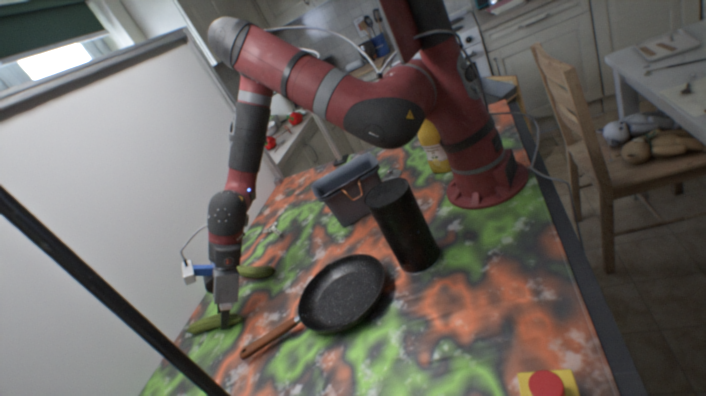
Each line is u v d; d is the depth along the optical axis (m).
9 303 0.761
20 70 1.704
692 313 1.336
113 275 0.959
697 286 1.401
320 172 1.602
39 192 0.861
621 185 1.370
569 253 0.697
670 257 1.539
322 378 0.720
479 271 0.757
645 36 2.218
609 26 2.227
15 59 1.594
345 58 3.191
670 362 1.249
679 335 1.300
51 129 0.921
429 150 1.103
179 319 1.093
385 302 0.807
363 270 0.915
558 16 2.244
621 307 1.466
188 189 1.253
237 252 0.911
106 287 0.395
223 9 2.399
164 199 1.158
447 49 0.781
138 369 0.952
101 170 1.005
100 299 0.393
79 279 0.379
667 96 1.165
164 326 1.046
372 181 1.086
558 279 0.660
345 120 0.747
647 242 1.640
